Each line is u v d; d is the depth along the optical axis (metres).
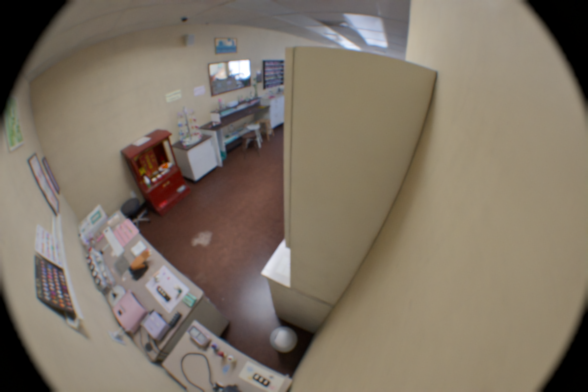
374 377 0.109
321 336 0.740
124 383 0.248
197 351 0.724
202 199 2.713
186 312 0.866
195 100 2.725
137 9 0.594
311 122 0.356
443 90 0.168
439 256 0.114
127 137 1.853
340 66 0.262
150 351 0.631
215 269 1.887
